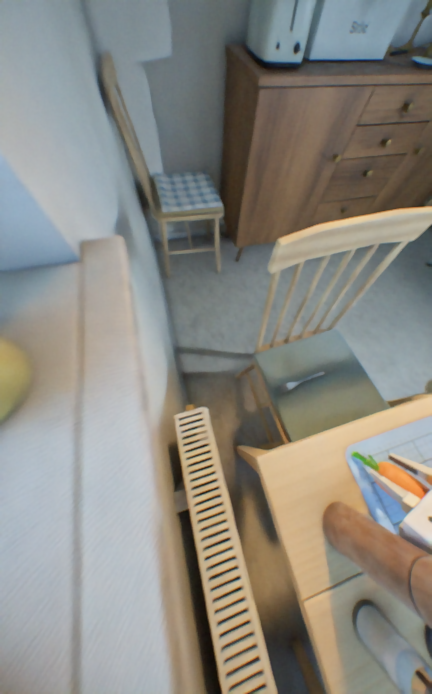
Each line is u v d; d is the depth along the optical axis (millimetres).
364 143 946
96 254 198
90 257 196
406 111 852
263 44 668
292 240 340
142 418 137
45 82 215
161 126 995
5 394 124
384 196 1256
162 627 96
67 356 152
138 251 628
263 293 1365
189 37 796
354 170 1050
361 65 786
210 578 280
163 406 436
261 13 644
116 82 802
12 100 146
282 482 277
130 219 620
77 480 120
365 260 493
